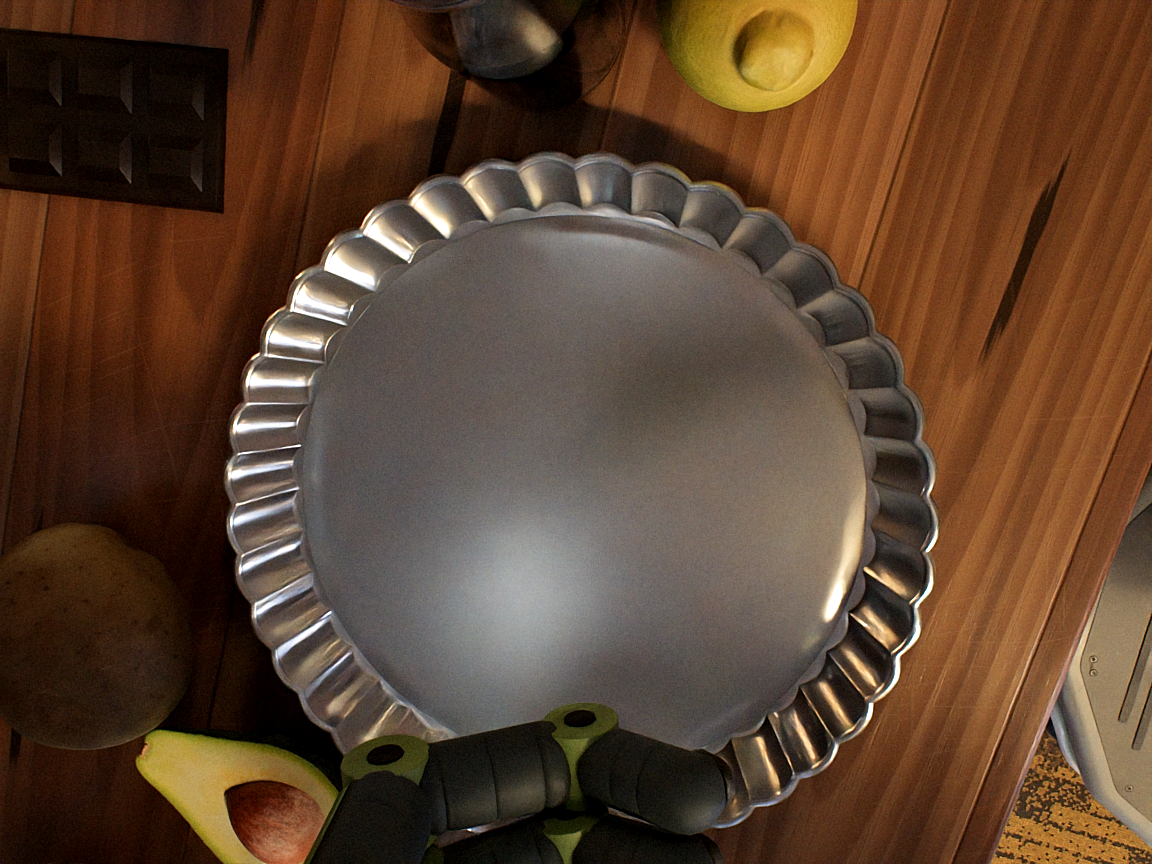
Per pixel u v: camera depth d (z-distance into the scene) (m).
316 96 0.389
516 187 0.368
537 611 0.416
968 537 0.388
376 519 0.418
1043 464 0.379
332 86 0.387
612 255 0.384
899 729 0.407
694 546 0.402
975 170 0.362
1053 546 0.384
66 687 0.379
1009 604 0.391
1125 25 0.346
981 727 0.402
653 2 0.366
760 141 0.370
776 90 0.300
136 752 0.459
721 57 0.304
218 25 0.389
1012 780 0.405
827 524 0.393
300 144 0.394
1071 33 0.349
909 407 0.354
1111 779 1.074
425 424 0.407
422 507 0.414
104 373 0.424
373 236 0.371
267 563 0.412
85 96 0.394
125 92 0.393
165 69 0.389
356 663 0.433
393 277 0.398
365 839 0.153
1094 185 0.357
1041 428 0.376
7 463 0.439
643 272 0.383
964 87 0.357
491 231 0.388
